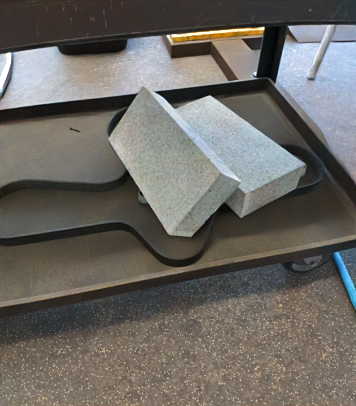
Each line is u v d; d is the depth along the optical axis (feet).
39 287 1.497
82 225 1.656
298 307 1.870
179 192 1.545
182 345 1.738
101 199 1.865
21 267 1.569
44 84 3.686
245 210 1.642
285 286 1.961
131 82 3.691
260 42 4.170
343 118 3.155
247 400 1.550
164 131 1.694
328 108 3.276
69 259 1.596
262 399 1.550
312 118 3.157
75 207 1.827
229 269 1.506
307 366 1.648
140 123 1.836
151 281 1.440
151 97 1.814
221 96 2.607
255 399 1.552
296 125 2.269
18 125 2.377
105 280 1.515
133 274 1.533
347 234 1.673
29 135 2.292
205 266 1.428
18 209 1.823
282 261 1.553
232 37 4.109
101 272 1.544
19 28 0.627
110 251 1.623
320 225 1.716
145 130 1.797
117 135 1.959
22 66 4.019
